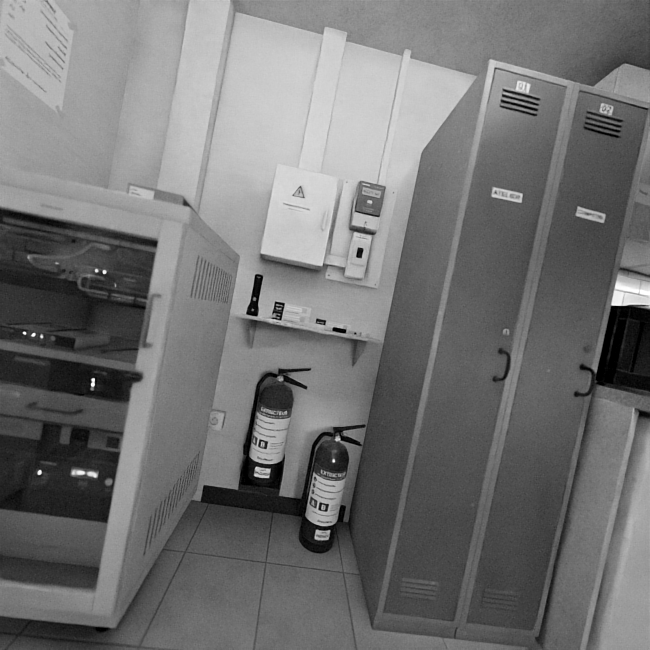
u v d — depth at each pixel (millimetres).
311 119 1247
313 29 1261
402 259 1301
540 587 924
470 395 883
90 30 1018
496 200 864
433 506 889
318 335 1328
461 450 888
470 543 903
